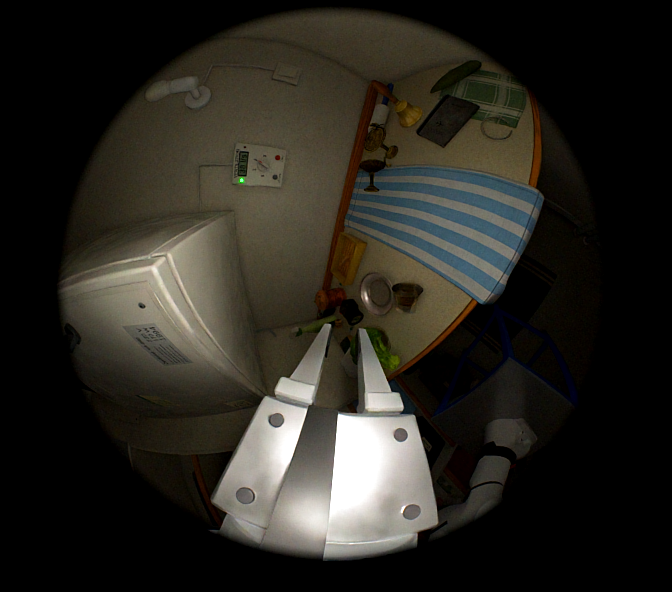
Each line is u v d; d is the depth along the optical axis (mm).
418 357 301
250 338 398
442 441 283
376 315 405
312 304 745
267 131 217
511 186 81
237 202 303
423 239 267
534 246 265
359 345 104
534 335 260
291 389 56
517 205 83
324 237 535
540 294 249
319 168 357
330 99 205
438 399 710
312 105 206
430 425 374
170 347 76
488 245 148
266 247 437
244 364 237
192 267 101
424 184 230
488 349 537
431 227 244
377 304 429
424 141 188
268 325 665
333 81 156
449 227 209
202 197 237
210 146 168
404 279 332
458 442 192
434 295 262
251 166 248
